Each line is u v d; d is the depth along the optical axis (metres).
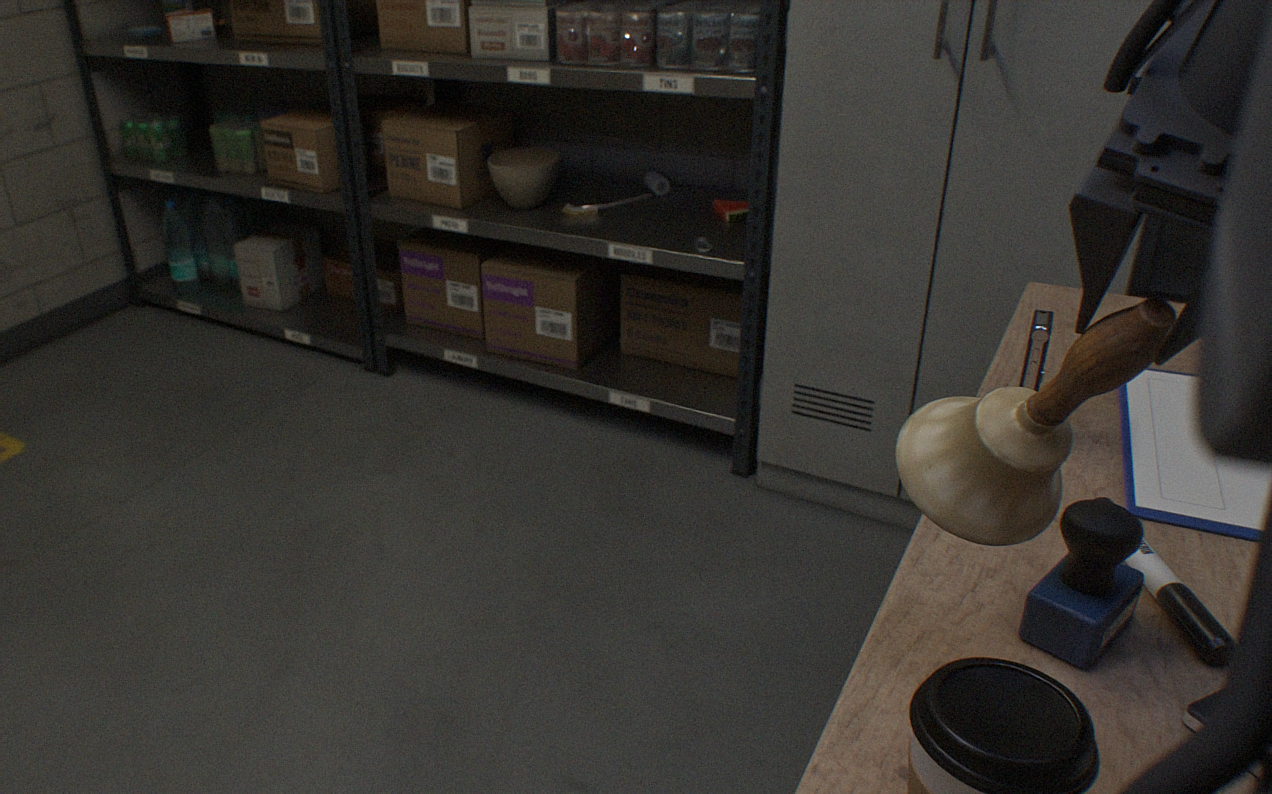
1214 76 0.323
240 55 2.689
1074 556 0.541
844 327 1.955
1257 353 0.072
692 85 1.982
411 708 1.730
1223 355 0.087
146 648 1.915
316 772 1.621
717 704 1.688
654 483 2.285
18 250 3.102
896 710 0.525
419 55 2.410
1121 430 0.739
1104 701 0.520
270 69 3.285
